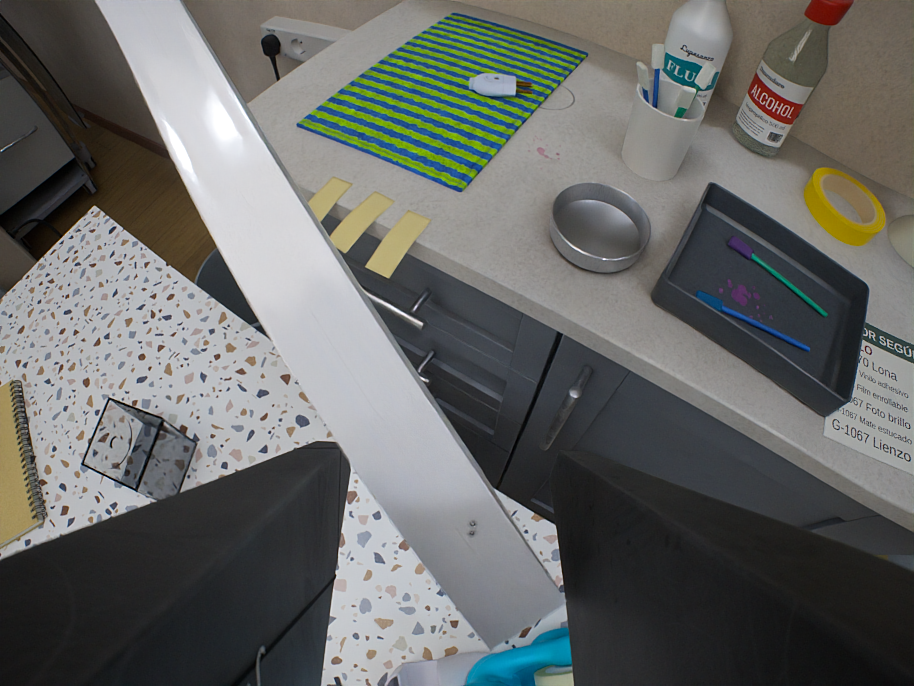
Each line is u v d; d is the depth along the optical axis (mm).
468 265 425
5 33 1315
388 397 84
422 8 668
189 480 476
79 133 2000
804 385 342
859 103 456
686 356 381
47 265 622
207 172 85
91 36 1378
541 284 415
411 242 436
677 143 429
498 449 830
